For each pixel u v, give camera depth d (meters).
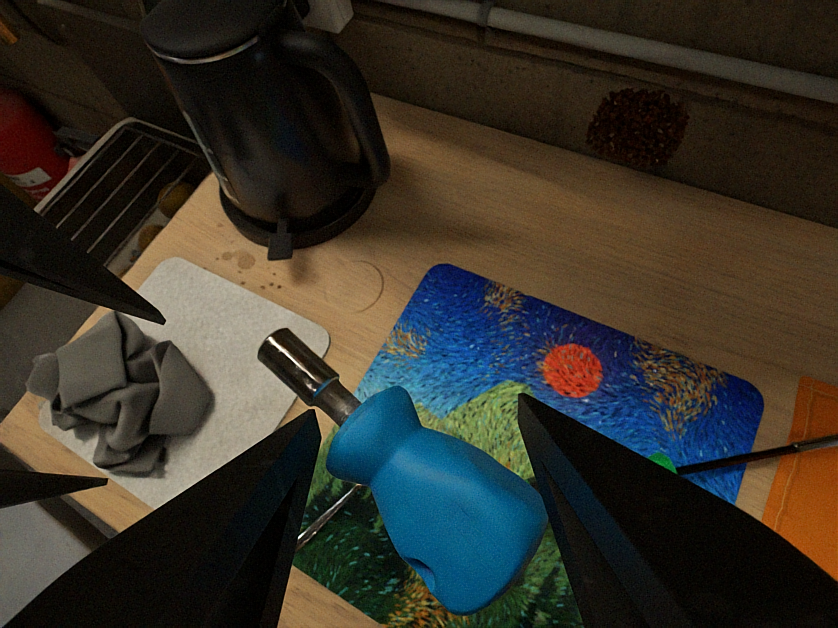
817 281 0.469
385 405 0.122
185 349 0.523
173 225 0.603
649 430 0.430
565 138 0.568
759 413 0.424
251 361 0.507
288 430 0.117
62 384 0.427
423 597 0.400
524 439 0.127
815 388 0.429
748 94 0.431
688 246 0.502
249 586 0.100
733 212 0.511
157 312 0.120
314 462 0.128
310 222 0.545
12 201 0.107
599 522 0.083
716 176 0.514
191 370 0.481
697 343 0.460
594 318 0.483
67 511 0.499
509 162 0.576
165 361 0.469
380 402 0.122
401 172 0.591
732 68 0.401
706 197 0.523
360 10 0.559
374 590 0.406
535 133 0.584
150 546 0.079
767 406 0.429
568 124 0.550
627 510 0.078
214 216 0.601
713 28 0.402
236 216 0.572
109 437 0.442
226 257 0.573
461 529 0.112
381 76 0.630
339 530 0.429
